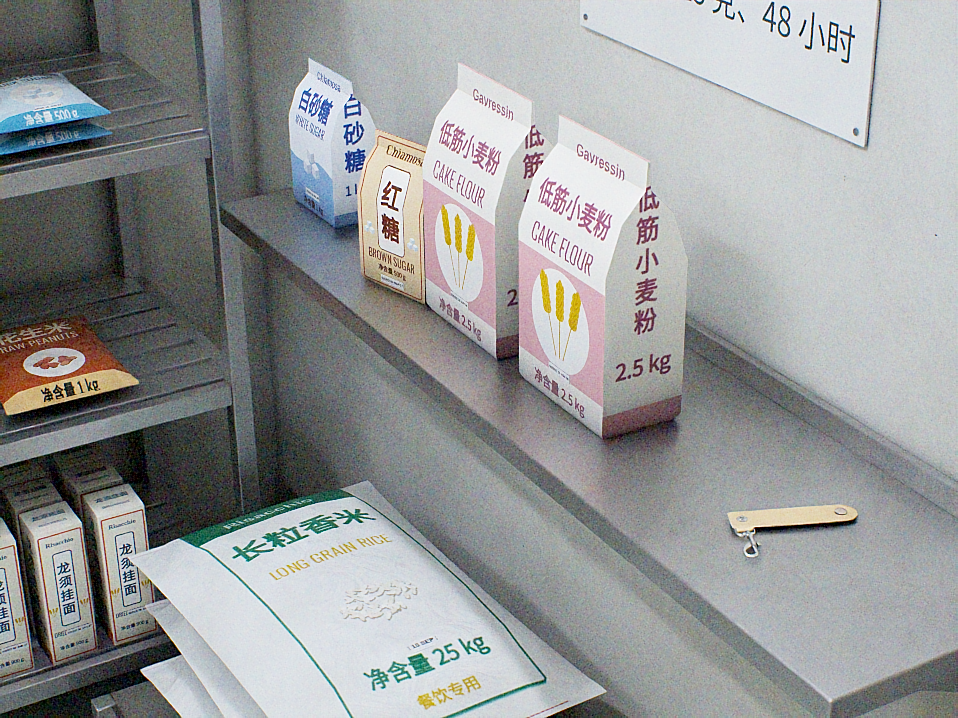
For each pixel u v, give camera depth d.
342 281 2.215
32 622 2.804
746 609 1.569
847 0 1.670
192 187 3.086
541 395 1.936
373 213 2.159
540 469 1.802
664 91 1.978
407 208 2.109
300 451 3.282
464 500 2.702
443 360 2.015
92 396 2.655
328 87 2.344
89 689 2.992
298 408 3.237
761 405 1.909
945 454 1.711
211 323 3.212
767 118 1.828
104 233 3.035
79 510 2.776
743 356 1.948
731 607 1.572
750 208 1.890
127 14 2.904
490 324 1.997
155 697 2.712
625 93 2.048
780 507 1.722
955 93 1.583
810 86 1.747
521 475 2.514
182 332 2.849
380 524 2.520
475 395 1.938
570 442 1.842
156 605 2.648
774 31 1.776
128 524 2.721
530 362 1.939
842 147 1.736
